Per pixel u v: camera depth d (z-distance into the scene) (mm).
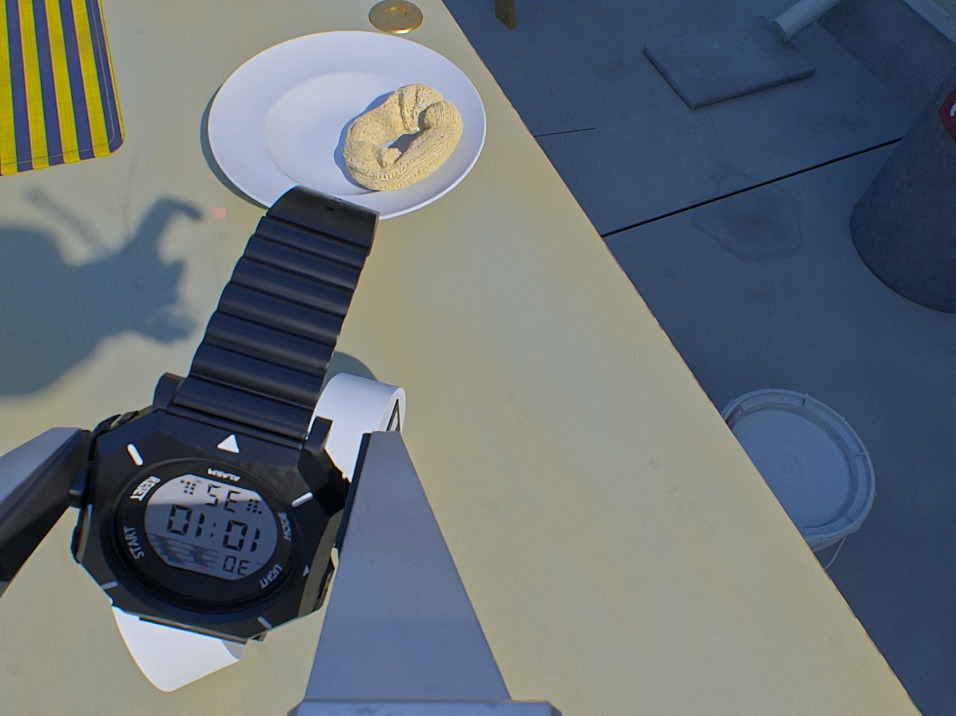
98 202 588
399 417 455
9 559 114
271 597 133
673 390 533
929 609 1212
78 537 132
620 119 1805
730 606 453
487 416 511
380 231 594
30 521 120
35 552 441
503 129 668
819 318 1520
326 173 613
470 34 1943
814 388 1427
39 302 534
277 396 128
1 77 652
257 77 631
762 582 463
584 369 538
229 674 413
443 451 495
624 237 1600
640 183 1692
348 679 83
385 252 582
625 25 2014
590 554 464
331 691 81
